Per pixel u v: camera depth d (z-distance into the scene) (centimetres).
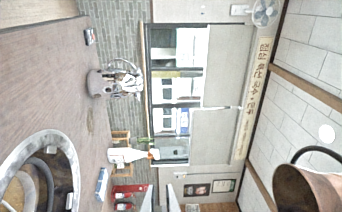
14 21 134.5
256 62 286.9
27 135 40.4
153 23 259.0
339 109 174.5
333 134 189.1
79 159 65.9
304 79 224.7
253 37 264.8
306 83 213.7
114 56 272.2
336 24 183.4
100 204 87.1
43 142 45.4
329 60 192.0
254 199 355.1
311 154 218.0
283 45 261.9
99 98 76.9
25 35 40.6
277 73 264.4
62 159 58.8
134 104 309.4
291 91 248.2
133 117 320.6
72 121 61.4
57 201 60.7
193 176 393.9
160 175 387.3
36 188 60.5
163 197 419.2
